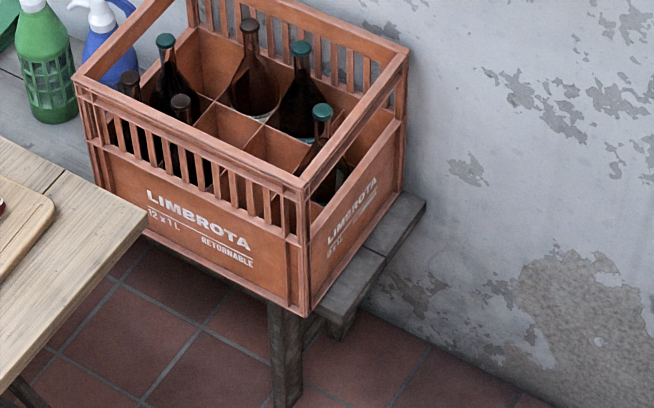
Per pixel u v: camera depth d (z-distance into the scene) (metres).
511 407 2.619
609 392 2.464
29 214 2.076
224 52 2.449
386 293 2.716
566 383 2.533
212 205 2.231
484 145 2.237
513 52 2.051
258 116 2.371
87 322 2.872
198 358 2.786
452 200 2.387
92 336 2.849
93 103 2.224
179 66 2.452
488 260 2.436
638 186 2.064
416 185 2.424
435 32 2.132
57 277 2.027
